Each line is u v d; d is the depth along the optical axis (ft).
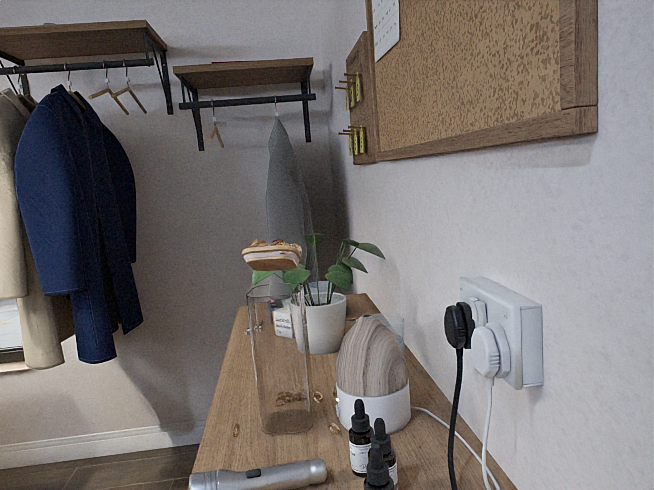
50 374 7.268
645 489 1.209
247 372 3.333
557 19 1.311
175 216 7.129
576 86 1.227
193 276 7.277
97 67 5.810
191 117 6.960
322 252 7.420
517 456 1.912
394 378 2.384
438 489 1.977
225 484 1.929
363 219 4.894
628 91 1.134
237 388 3.091
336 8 5.284
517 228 1.730
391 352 2.402
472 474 2.053
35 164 5.045
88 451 7.435
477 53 1.821
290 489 2.056
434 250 2.701
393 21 2.896
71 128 5.596
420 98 2.553
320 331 3.481
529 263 1.669
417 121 2.644
